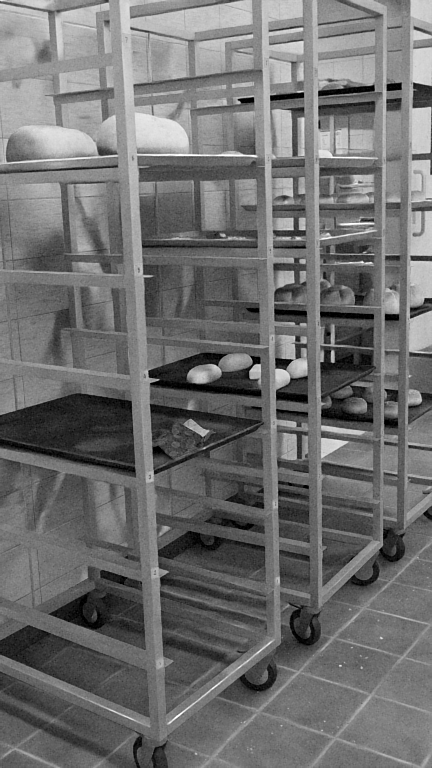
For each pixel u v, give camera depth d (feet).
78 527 8.304
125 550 7.636
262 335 6.415
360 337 18.762
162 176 6.664
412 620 8.119
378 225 8.048
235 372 8.581
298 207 9.241
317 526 7.370
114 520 8.747
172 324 7.831
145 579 5.578
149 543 5.500
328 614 8.287
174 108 8.942
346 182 18.413
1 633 7.195
